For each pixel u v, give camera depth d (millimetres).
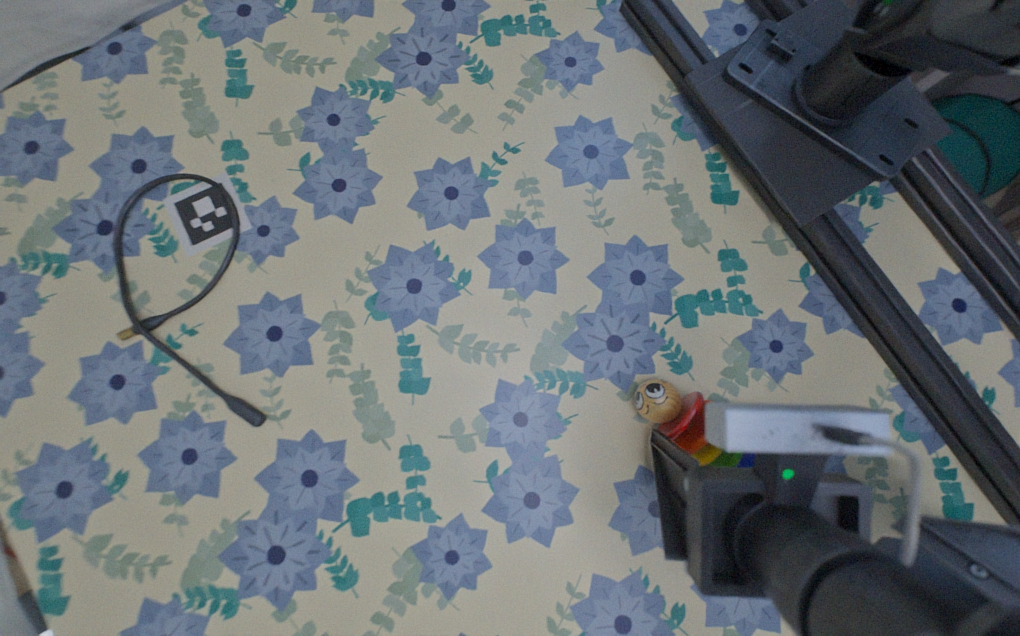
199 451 353
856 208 391
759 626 338
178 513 346
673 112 403
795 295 378
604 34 415
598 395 363
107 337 366
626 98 405
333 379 363
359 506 348
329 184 389
